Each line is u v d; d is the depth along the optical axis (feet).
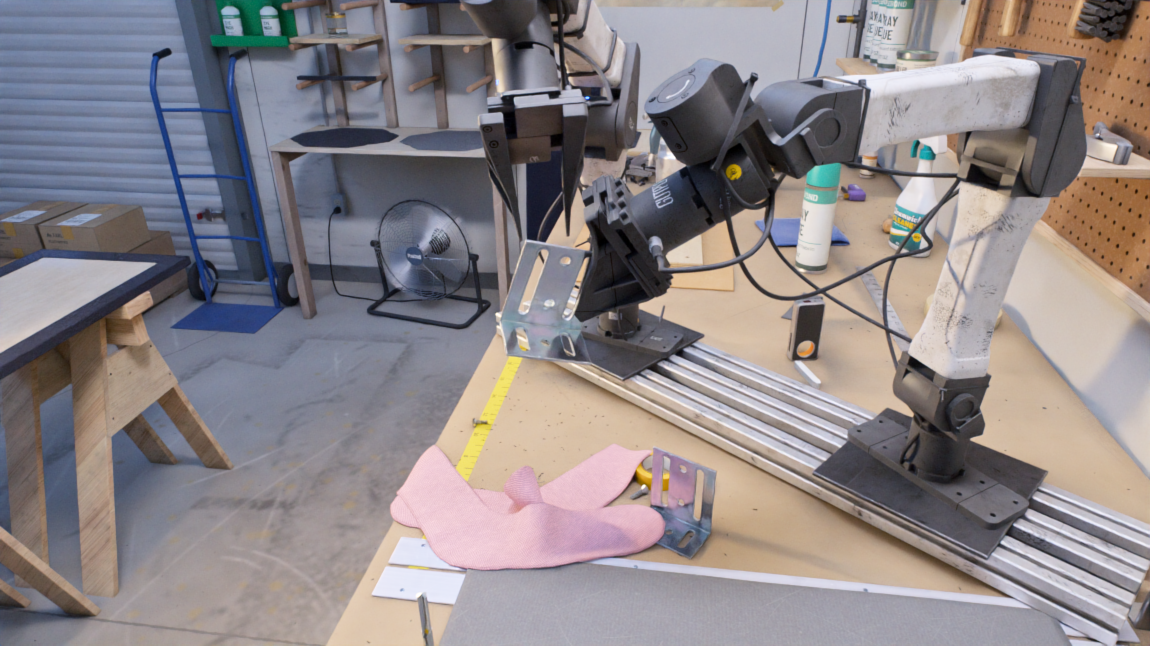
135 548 6.858
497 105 2.031
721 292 4.773
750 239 5.661
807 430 3.129
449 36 9.865
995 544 2.492
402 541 2.740
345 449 8.213
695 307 4.572
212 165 11.671
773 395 3.458
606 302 2.207
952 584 2.550
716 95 1.815
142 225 11.232
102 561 6.298
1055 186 2.214
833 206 4.842
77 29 11.011
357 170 11.575
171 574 6.565
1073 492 2.982
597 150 3.102
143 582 6.484
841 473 2.836
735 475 3.091
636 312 3.772
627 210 1.972
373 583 2.570
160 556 6.764
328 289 12.190
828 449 3.077
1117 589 2.339
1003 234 2.317
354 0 10.437
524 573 2.583
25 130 11.873
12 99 11.662
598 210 1.958
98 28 10.957
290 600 6.288
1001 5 4.703
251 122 11.472
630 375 3.521
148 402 6.550
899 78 2.011
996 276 2.398
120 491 7.594
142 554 6.788
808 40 9.833
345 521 7.163
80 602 5.978
